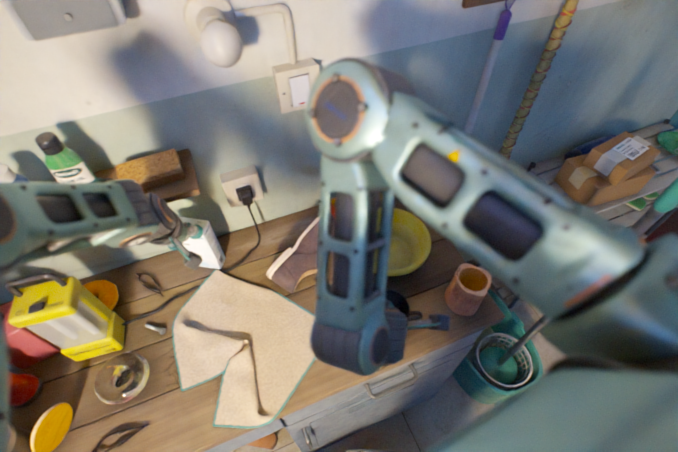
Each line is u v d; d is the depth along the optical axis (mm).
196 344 803
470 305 808
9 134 614
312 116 361
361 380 774
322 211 397
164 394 749
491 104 1024
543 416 192
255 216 993
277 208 1003
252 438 835
